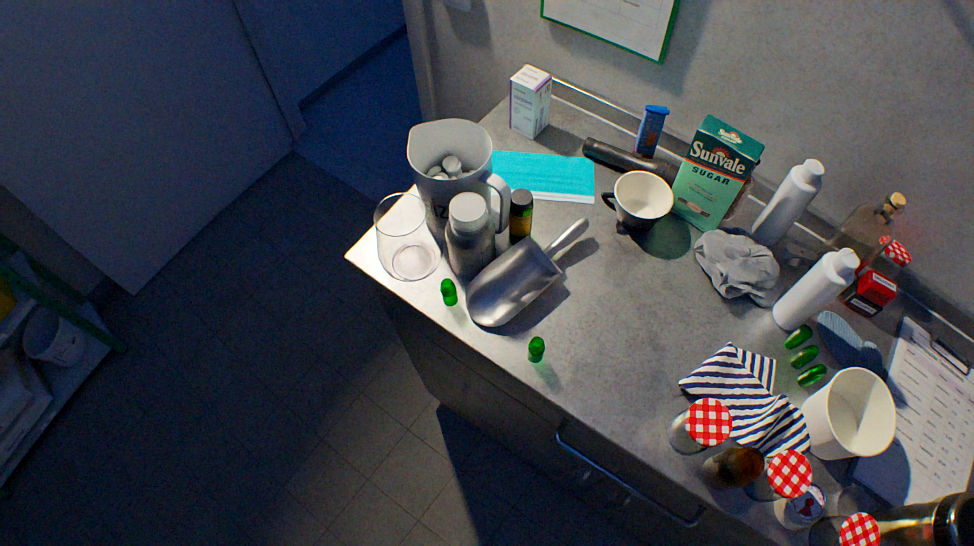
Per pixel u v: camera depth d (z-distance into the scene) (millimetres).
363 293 1692
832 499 502
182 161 1605
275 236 1830
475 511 1324
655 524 905
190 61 1410
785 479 453
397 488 1362
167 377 1543
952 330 602
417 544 1278
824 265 510
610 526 1284
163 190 1597
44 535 1225
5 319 1116
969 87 393
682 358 612
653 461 549
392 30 2386
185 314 1669
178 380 1538
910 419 537
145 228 1609
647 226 689
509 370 615
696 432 487
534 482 1361
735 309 644
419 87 1113
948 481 484
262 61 1693
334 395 1510
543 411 733
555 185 756
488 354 627
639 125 791
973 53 364
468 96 1049
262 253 1793
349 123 2129
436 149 674
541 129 819
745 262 633
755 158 555
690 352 616
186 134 1558
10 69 916
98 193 1367
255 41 1613
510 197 613
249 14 1534
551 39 786
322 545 1275
